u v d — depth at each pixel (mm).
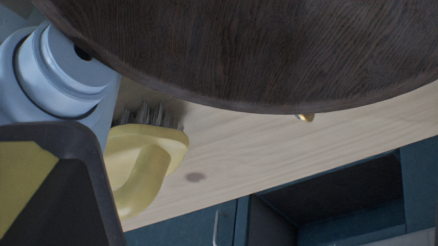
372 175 1823
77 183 59
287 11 345
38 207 54
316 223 2095
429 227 1507
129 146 460
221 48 350
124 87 463
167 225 2159
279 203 2006
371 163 1774
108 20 326
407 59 321
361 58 335
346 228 2002
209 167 537
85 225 60
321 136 485
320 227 2073
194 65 348
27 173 57
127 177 496
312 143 494
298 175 533
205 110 474
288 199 1981
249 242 1903
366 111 455
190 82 346
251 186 555
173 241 2093
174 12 341
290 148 502
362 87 334
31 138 62
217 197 577
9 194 54
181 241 2067
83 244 59
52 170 59
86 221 60
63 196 56
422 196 1569
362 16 332
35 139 62
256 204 2003
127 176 495
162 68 342
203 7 344
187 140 456
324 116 465
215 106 354
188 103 470
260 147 506
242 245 1883
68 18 311
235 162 527
